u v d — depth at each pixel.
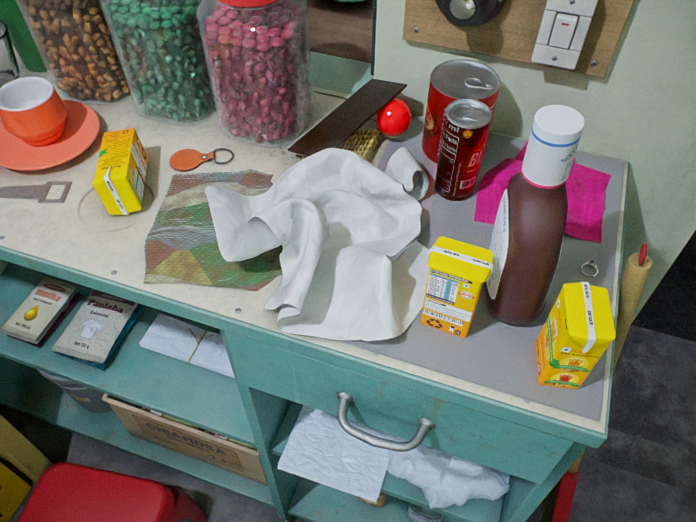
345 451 1.015
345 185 0.753
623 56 0.718
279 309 0.661
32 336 1.134
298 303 0.596
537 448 0.638
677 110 0.745
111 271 0.694
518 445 0.647
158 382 1.111
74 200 0.766
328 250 0.709
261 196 0.757
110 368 1.129
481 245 0.717
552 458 0.643
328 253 0.694
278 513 1.314
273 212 0.621
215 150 0.821
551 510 1.167
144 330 1.182
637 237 0.916
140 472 1.464
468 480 0.937
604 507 1.415
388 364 0.618
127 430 1.428
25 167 0.777
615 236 0.727
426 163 0.808
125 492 1.190
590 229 0.732
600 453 1.497
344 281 0.654
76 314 1.160
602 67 0.723
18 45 0.905
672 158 0.796
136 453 1.393
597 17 0.681
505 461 0.688
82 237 0.727
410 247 0.694
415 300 0.663
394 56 0.823
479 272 0.559
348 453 1.013
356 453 1.013
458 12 0.692
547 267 0.556
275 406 0.994
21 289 1.244
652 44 0.696
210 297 0.671
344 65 0.958
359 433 0.669
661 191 0.840
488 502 0.977
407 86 0.853
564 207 0.539
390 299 0.612
